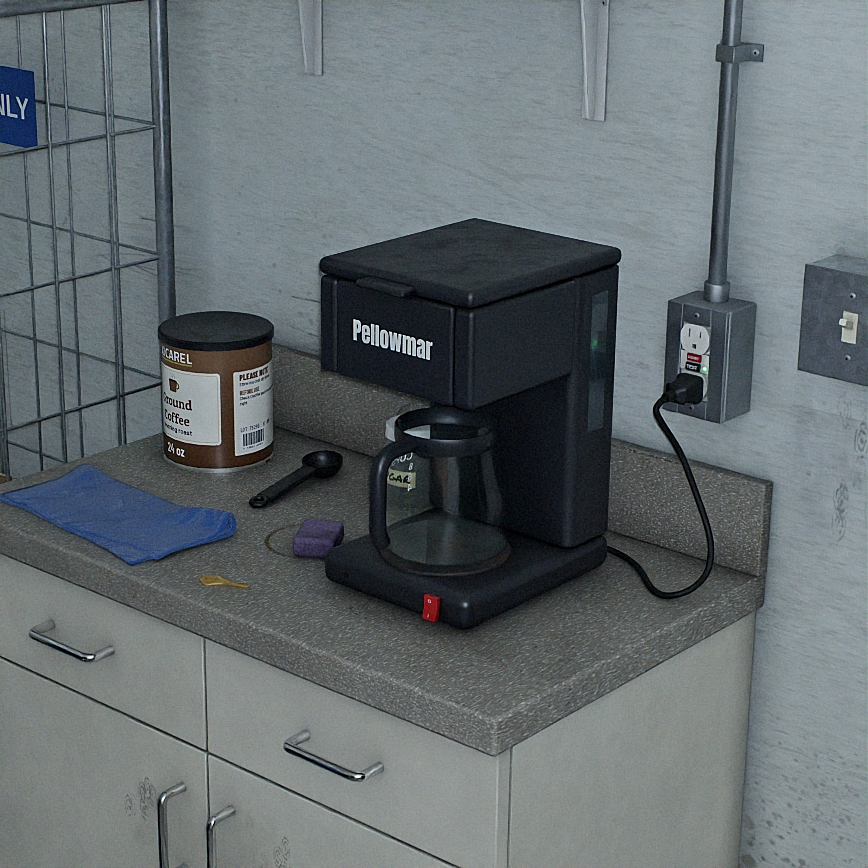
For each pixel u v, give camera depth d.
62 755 2.270
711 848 2.168
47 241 2.749
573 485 2.027
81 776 2.256
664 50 2.036
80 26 2.599
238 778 2.075
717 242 2.016
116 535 2.160
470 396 1.867
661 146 2.066
